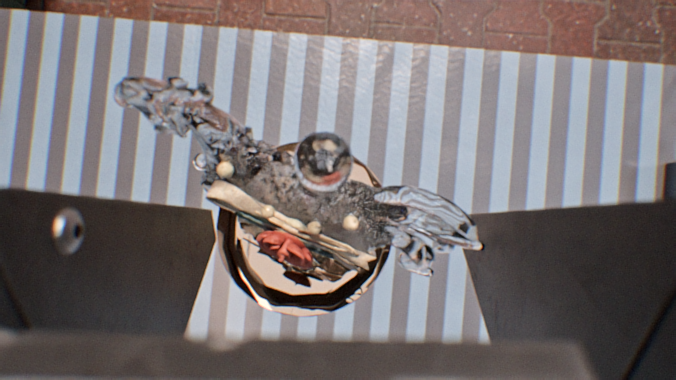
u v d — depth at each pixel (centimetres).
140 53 40.3
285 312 16.6
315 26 127.7
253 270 16.9
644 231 5.9
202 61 40.2
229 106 40.0
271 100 40.0
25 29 40.6
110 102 40.2
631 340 6.1
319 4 127.9
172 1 128.5
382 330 39.1
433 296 39.2
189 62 40.2
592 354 7.1
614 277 6.5
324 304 16.8
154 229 9.8
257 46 40.2
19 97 40.3
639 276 6.0
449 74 39.9
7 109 40.3
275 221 12.0
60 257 6.5
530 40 126.8
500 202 39.4
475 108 39.8
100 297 7.6
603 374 6.8
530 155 39.5
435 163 39.6
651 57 126.1
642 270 5.9
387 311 39.2
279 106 40.0
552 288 8.4
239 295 39.4
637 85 39.6
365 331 39.2
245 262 16.9
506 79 39.8
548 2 127.2
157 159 40.0
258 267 16.9
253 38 40.2
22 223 5.7
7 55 40.5
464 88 39.8
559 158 39.5
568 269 7.9
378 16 127.6
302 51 40.1
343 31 127.6
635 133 39.5
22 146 40.2
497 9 127.3
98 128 40.1
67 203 6.7
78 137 40.1
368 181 17.9
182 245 11.6
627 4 126.8
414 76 39.9
